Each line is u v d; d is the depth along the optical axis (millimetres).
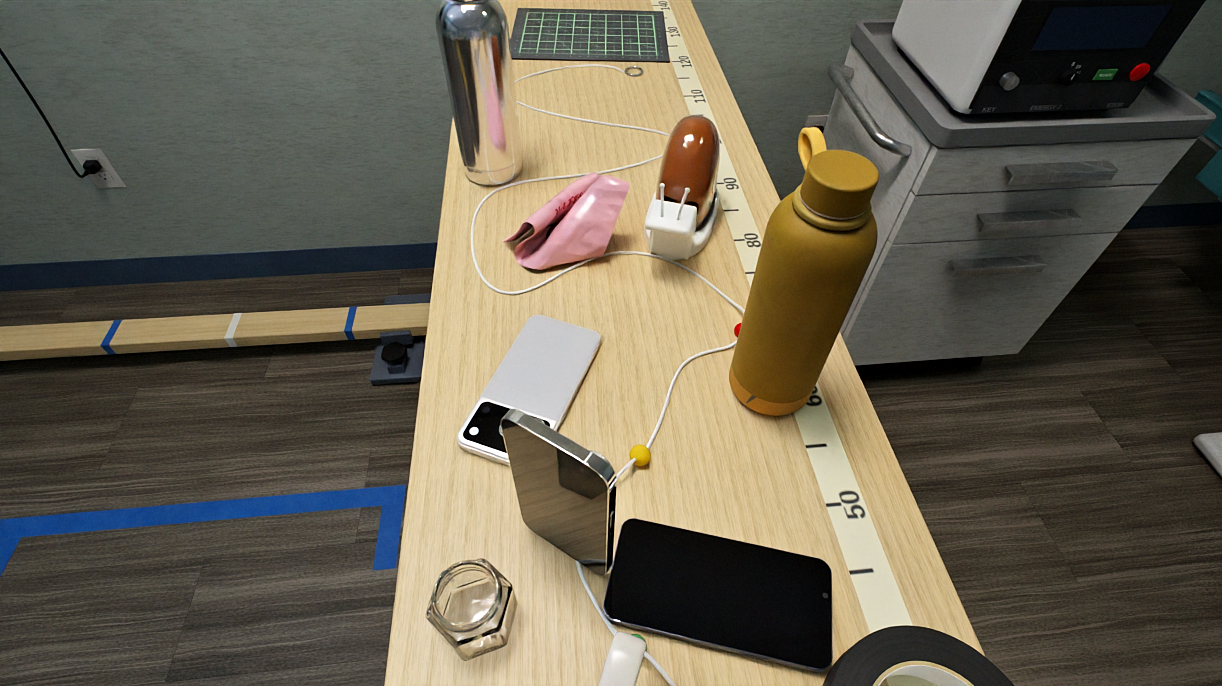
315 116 1519
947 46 1086
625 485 464
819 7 1449
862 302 1365
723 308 586
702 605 401
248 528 1376
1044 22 958
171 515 1391
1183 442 1583
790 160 1772
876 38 1306
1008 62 1003
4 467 1457
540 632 396
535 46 920
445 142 1611
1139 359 1760
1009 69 1013
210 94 1450
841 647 395
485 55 586
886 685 381
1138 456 1553
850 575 424
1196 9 969
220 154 1569
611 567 424
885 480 472
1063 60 1011
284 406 1586
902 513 455
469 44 575
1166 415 1637
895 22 1245
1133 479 1511
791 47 1516
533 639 393
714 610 399
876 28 1308
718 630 391
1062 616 1297
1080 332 1822
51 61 1358
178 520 1383
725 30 1466
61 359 1665
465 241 638
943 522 1426
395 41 1404
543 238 635
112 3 1285
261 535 1366
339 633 1241
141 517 1386
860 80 1306
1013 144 1070
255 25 1347
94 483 1436
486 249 631
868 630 402
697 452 484
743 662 388
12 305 1786
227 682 1180
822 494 463
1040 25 961
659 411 508
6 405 1567
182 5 1302
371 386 1633
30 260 1753
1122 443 1577
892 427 1591
